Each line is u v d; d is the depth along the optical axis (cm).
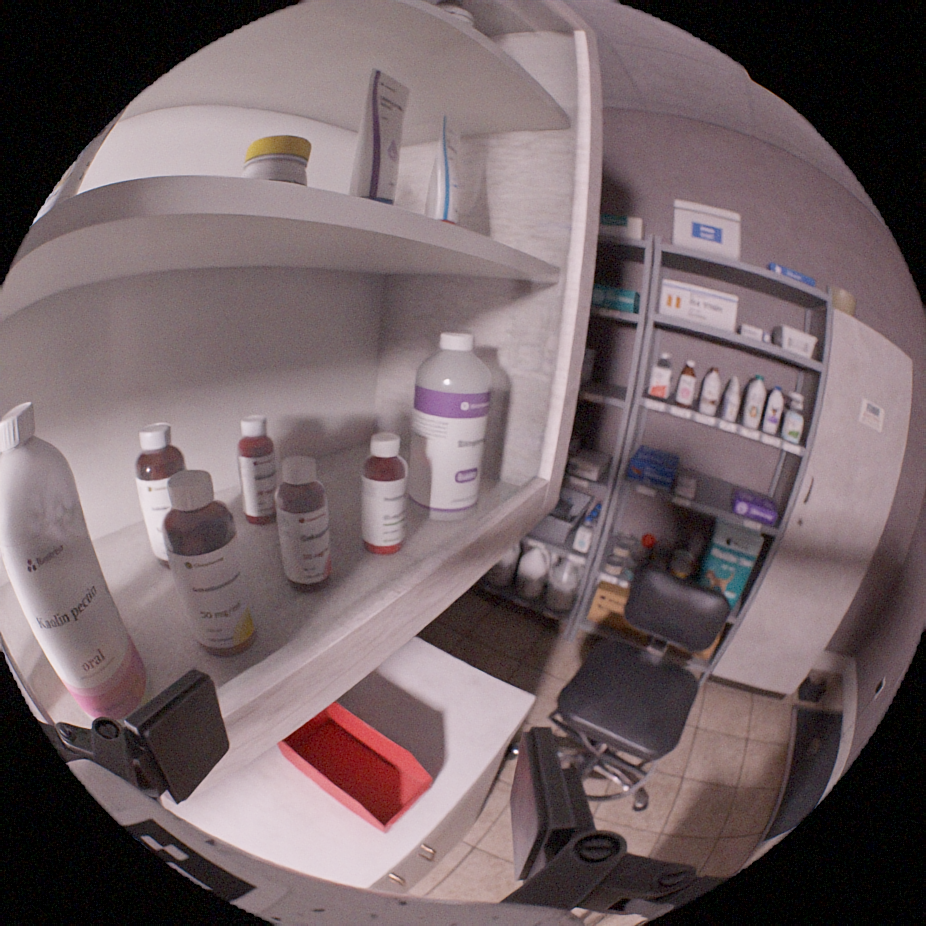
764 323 143.7
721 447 172.0
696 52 47.1
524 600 205.3
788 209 113.3
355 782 43.8
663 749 83.2
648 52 70.5
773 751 109.6
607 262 177.5
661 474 153.7
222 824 30.1
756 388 123.9
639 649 121.7
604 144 154.3
